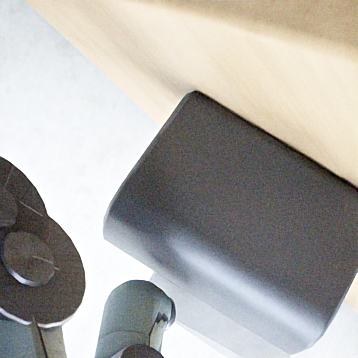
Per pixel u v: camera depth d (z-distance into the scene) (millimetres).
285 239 147
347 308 435
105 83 214
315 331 142
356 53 97
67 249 82
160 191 147
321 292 143
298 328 143
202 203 147
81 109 211
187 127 154
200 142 153
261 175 152
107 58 182
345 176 155
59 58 197
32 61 190
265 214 148
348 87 106
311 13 104
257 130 158
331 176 156
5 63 184
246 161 153
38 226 81
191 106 156
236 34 113
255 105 145
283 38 105
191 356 313
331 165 153
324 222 150
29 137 200
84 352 255
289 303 143
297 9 105
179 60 146
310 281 144
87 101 211
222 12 114
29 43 187
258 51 114
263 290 143
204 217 146
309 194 152
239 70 129
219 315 169
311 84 114
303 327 142
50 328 74
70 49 199
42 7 169
